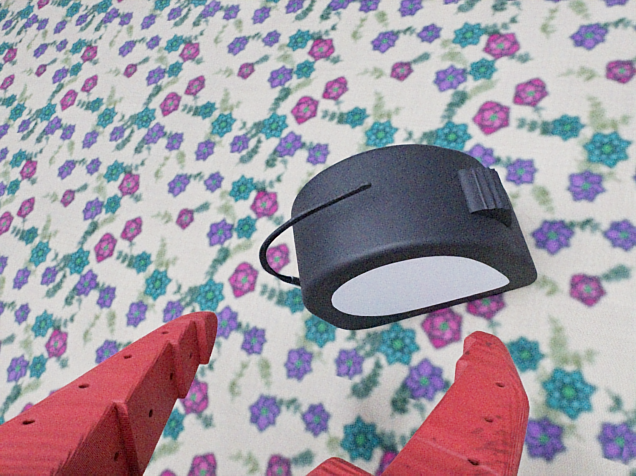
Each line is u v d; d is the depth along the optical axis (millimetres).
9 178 319
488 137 205
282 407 193
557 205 184
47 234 284
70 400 80
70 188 292
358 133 230
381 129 226
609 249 171
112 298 247
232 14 298
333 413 185
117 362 90
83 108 318
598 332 163
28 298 270
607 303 165
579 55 204
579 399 158
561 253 177
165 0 330
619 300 164
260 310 213
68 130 315
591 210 179
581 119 193
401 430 174
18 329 263
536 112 201
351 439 179
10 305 273
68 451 68
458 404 79
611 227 174
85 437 71
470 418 75
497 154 200
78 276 262
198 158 262
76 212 282
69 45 354
